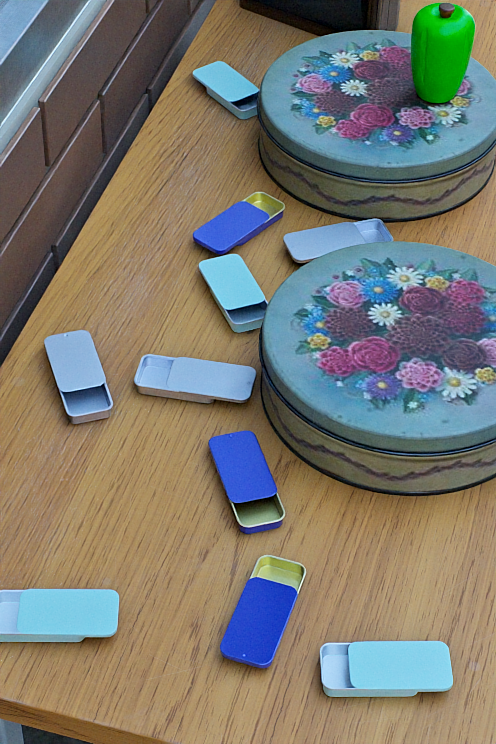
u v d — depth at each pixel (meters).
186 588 0.951
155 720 0.881
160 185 1.250
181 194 1.242
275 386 1.021
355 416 0.983
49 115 1.138
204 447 1.038
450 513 1.000
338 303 1.063
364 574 0.961
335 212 1.223
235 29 1.427
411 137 1.209
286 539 0.981
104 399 1.069
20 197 1.114
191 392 1.059
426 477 0.999
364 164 1.184
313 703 0.891
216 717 0.883
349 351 1.028
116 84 1.279
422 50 1.209
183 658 0.913
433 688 0.888
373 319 1.052
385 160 1.186
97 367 1.075
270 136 1.231
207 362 1.081
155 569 0.961
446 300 1.067
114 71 1.277
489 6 1.466
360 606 0.943
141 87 1.350
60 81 1.146
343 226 1.197
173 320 1.131
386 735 0.877
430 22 1.196
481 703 0.894
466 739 0.876
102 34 1.218
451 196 1.223
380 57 1.293
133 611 0.937
